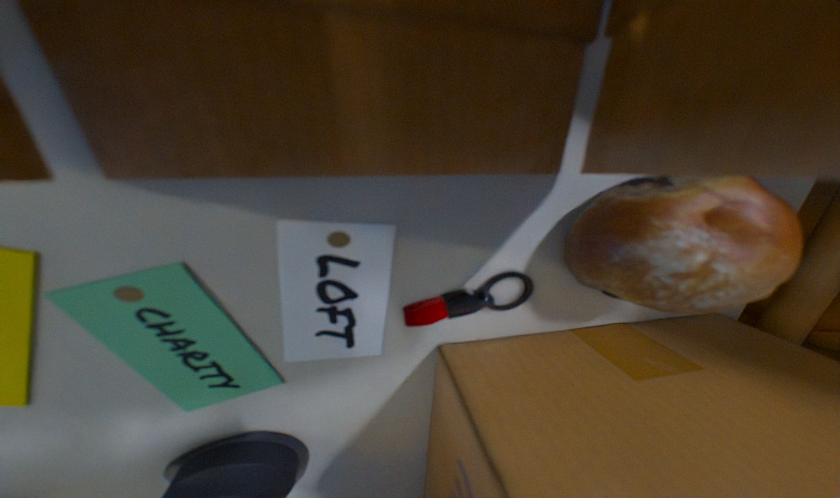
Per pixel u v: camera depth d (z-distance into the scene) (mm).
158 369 129
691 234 108
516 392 129
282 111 98
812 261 217
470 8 98
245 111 96
